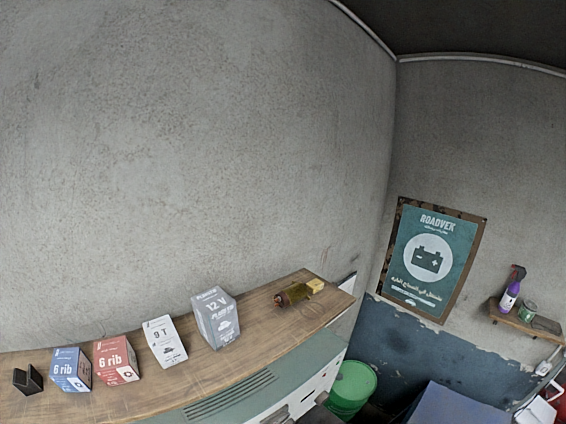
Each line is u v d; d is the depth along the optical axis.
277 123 0.512
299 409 0.555
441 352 0.895
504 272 0.639
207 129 0.396
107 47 0.192
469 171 0.742
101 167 0.270
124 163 0.300
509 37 0.288
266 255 0.610
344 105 0.673
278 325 0.466
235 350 0.378
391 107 0.931
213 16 0.302
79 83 0.184
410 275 1.047
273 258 0.634
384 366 1.230
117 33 0.191
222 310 0.360
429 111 0.828
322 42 0.523
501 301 0.585
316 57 0.527
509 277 0.615
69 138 0.207
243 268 0.563
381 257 1.193
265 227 0.580
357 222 0.948
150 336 0.280
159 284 0.402
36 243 0.184
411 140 0.939
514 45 0.309
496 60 0.458
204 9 0.282
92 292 0.288
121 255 0.330
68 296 0.244
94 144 0.248
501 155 0.603
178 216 0.404
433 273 0.939
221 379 0.303
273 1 0.370
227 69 0.377
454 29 0.454
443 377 0.861
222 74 0.375
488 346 0.663
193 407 0.342
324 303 0.557
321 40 0.518
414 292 1.033
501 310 0.568
